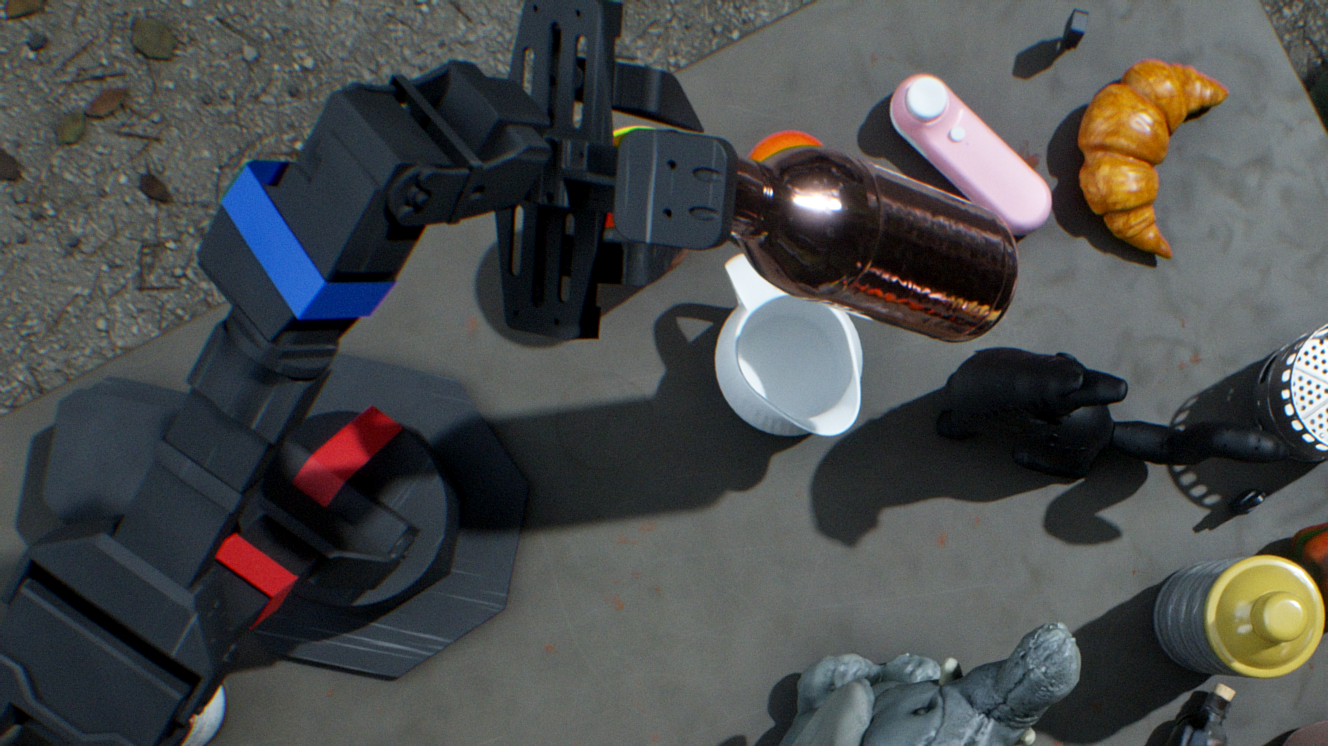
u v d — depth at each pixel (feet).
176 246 7.590
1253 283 5.015
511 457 4.783
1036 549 4.973
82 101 7.522
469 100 2.957
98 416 4.477
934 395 4.917
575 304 3.212
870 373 4.893
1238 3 4.972
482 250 4.749
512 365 4.772
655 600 4.848
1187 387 5.005
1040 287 4.940
